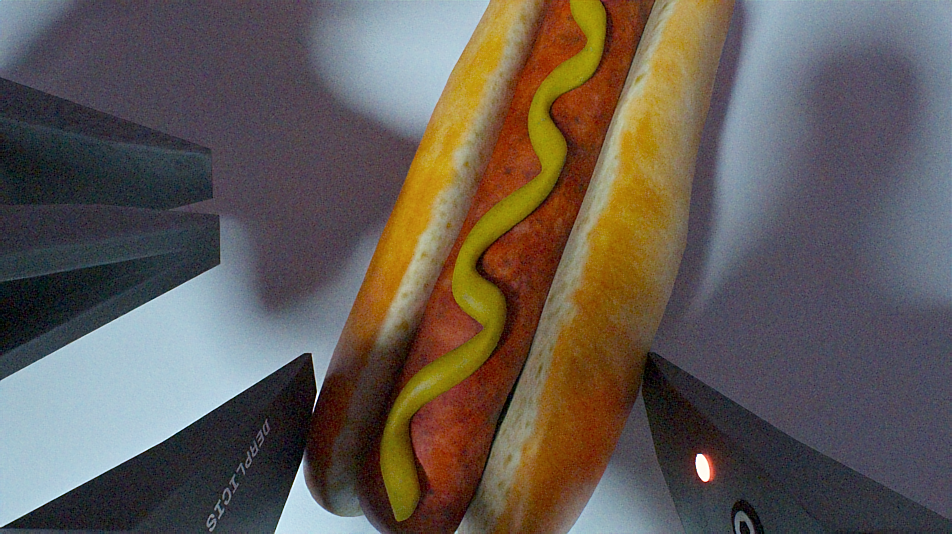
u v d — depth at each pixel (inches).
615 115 4.95
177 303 6.61
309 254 6.56
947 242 5.88
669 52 4.66
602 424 4.36
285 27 7.22
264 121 6.98
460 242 4.74
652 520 5.63
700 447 3.87
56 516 2.81
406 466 4.04
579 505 4.38
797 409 5.70
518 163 4.69
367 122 6.83
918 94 6.23
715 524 3.74
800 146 6.24
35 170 3.48
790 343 5.84
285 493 4.32
